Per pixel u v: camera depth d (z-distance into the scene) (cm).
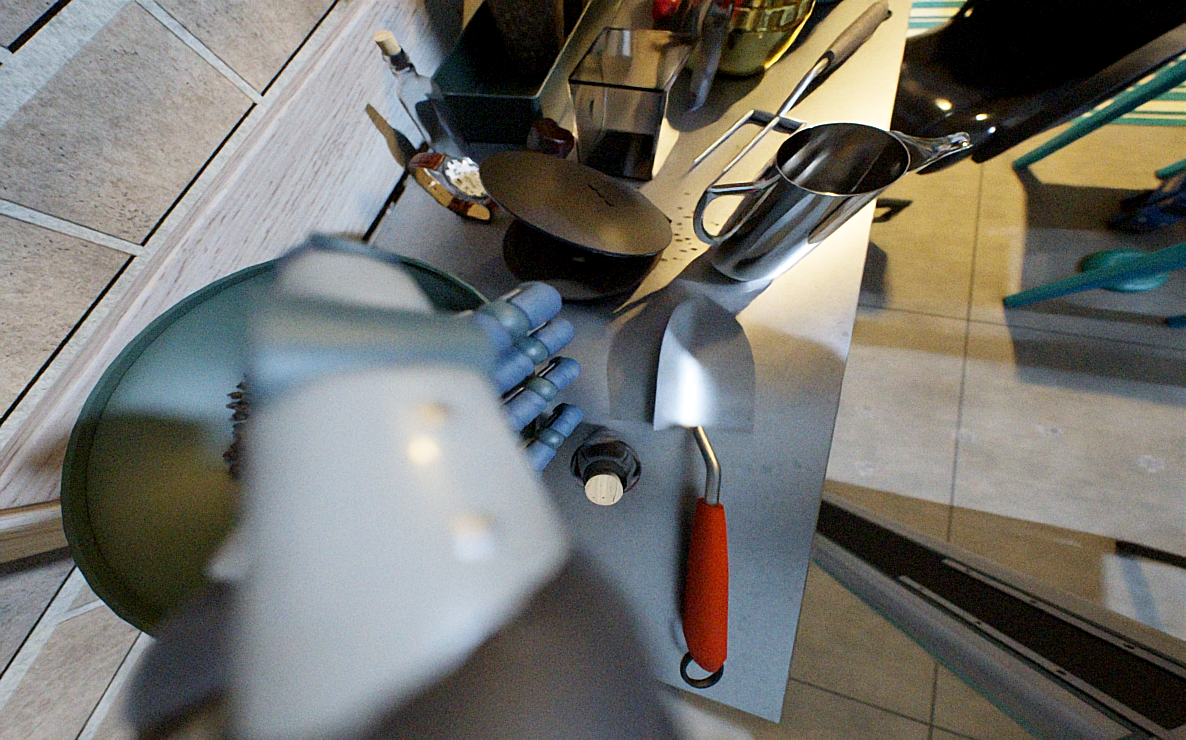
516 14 24.5
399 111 26.3
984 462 90.0
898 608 37.5
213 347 16.8
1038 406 92.3
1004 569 36.8
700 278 22.5
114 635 24.2
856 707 78.8
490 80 30.4
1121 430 88.3
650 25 30.4
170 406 16.0
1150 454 86.1
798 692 80.9
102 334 15.9
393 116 25.9
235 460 17.4
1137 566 80.0
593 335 22.2
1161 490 83.7
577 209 16.3
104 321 16.1
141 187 18.4
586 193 17.7
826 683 80.8
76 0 14.8
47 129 15.2
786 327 20.8
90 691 23.9
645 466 19.4
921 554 43.0
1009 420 92.1
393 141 26.7
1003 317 100.1
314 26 23.3
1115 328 95.6
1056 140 102.2
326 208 23.4
